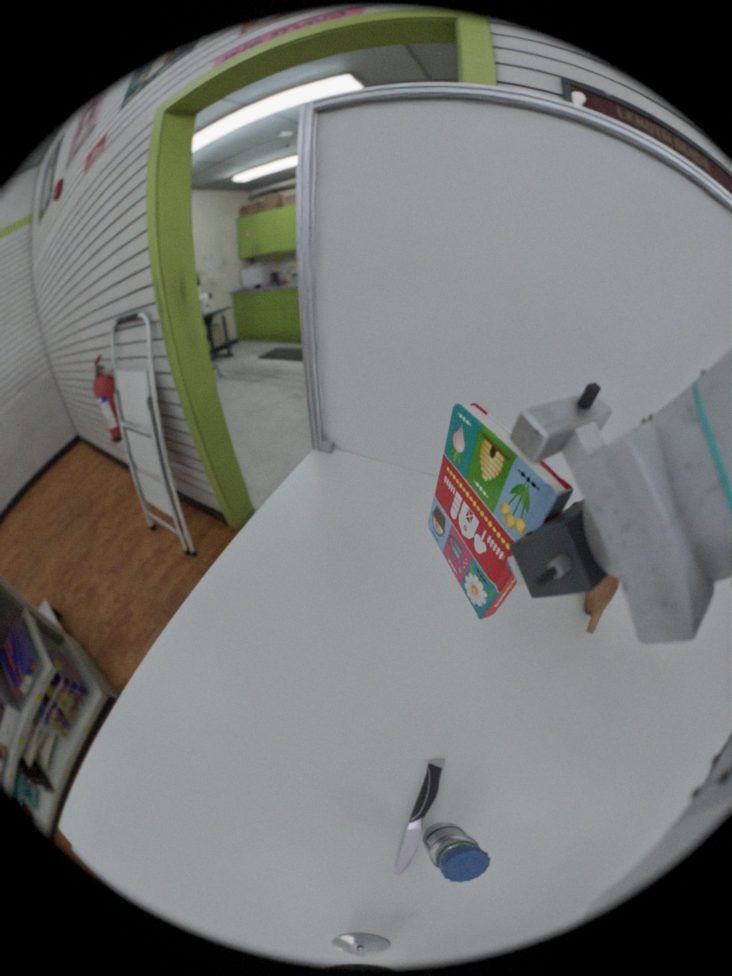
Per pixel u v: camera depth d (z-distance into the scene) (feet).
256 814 0.724
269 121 3.112
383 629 1.556
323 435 2.662
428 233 1.338
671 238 0.645
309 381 2.275
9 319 2.686
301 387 9.548
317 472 2.505
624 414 1.522
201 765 0.863
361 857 0.597
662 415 0.310
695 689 0.904
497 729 1.111
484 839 0.635
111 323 2.959
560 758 0.916
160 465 3.611
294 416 8.111
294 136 4.355
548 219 1.007
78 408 5.757
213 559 4.632
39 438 5.543
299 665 1.374
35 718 1.086
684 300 0.848
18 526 4.284
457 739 1.092
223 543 4.897
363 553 1.933
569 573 0.512
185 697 1.129
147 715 0.980
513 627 1.545
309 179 1.184
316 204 1.369
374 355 2.025
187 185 1.675
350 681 1.330
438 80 1.571
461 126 0.744
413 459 2.498
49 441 6.015
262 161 5.919
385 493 2.348
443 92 0.531
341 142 0.993
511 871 0.421
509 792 0.830
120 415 3.605
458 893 0.360
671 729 0.776
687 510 0.244
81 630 3.090
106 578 3.979
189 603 1.559
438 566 1.872
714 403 0.193
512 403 1.860
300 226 1.437
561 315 1.358
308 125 0.854
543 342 1.515
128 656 3.073
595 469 0.340
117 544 4.579
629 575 0.313
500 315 1.524
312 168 1.148
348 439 2.627
